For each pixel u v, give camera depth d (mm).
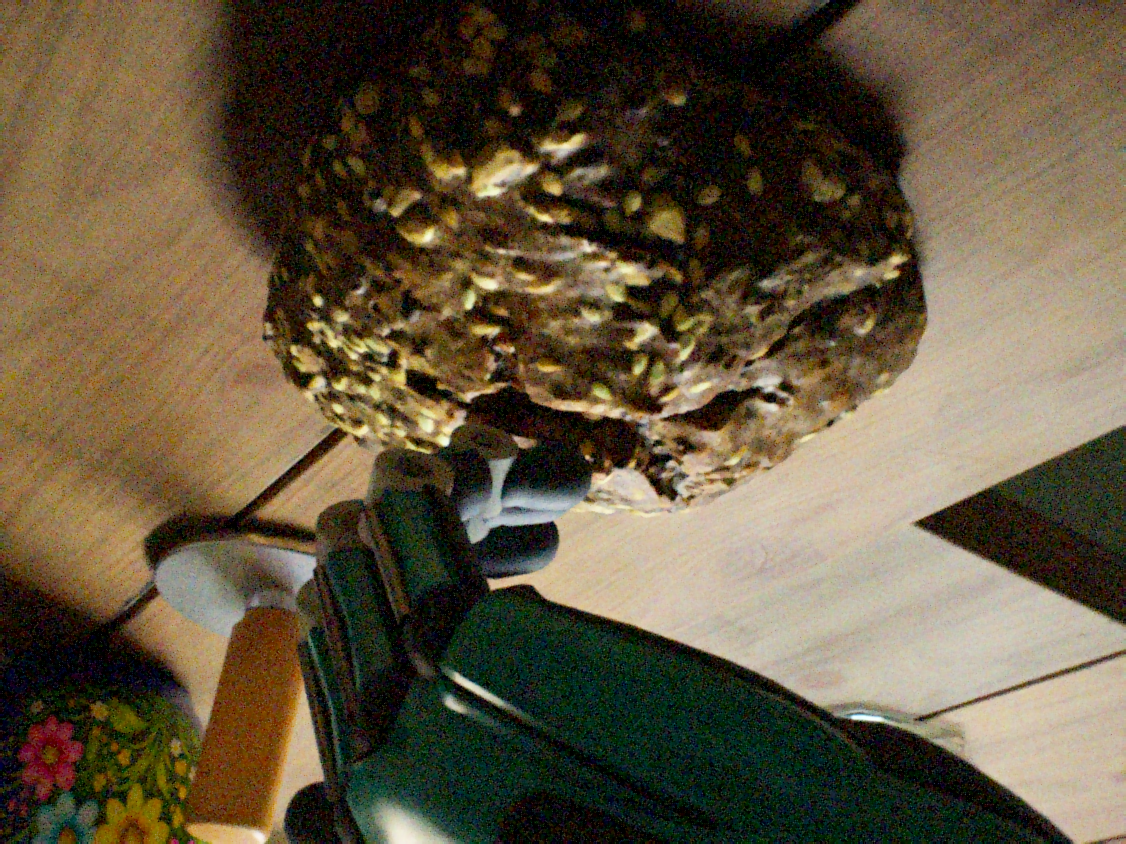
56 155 279
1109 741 598
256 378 335
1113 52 226
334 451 357
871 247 245
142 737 467
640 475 267
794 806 133
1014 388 301
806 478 340
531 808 142
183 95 260
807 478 340
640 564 386
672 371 246
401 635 163
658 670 140
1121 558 526
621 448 259
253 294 308
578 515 368
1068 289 273
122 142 273
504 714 143
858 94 240
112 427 362
